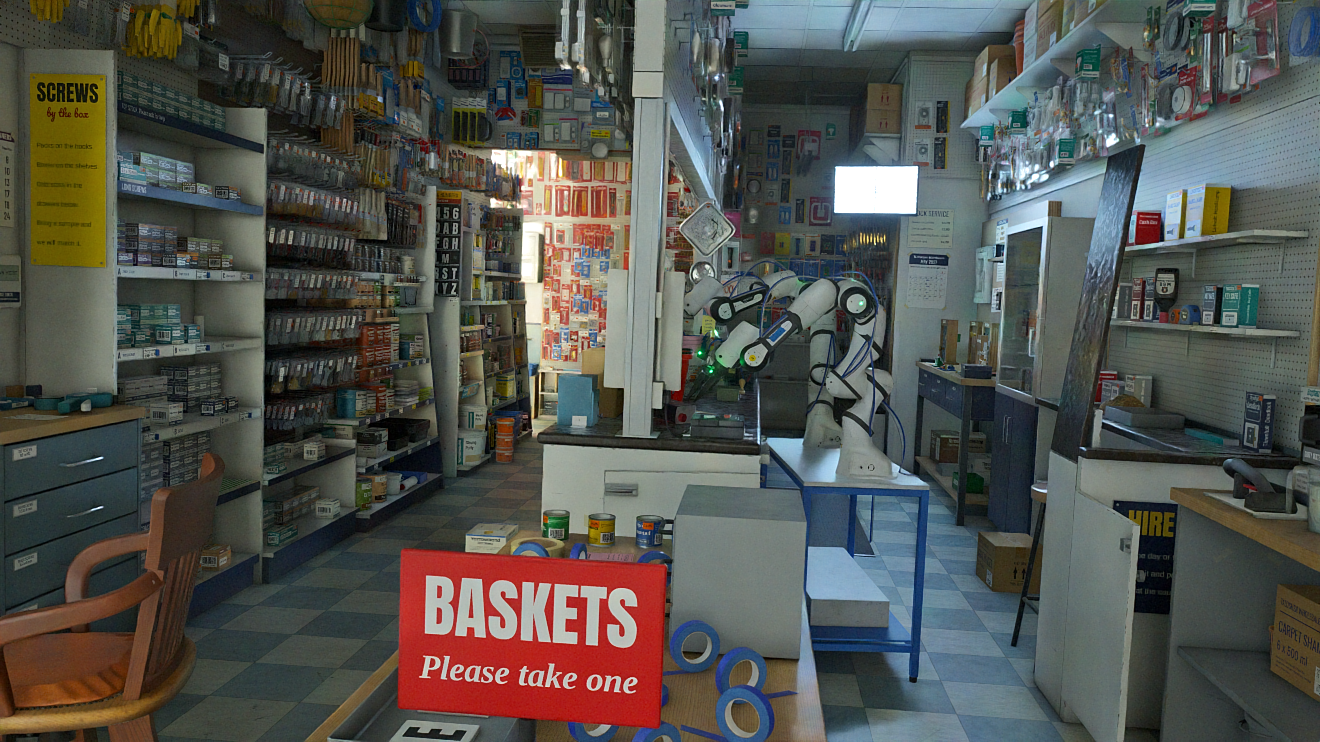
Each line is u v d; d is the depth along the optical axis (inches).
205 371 168.38
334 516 205.01
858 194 313.37
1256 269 142.74
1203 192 148.48
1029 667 151.55
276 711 125.51
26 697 79.62
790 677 59.87
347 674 138.23
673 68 143.88
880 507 265.51
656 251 132.84
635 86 131.04
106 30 140.77
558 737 50.60
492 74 329.62
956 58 309.59
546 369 415.19
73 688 81.24
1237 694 98.61
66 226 132.80
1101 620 116.90
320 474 215.85
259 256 172.93
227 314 174.15
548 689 39.15
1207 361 156.81
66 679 82.08
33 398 131.12
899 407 319.72
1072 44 202.18
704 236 263.81
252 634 152.23
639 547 89.02
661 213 134.16
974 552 221.04
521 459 317.43
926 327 317.25
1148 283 170.53
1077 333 139.73
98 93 131.16
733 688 50.36
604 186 407.06
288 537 184.85
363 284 218.80
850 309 140.07
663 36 130.32
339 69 211.67
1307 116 131.20
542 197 418.05
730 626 62.71
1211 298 145.60
